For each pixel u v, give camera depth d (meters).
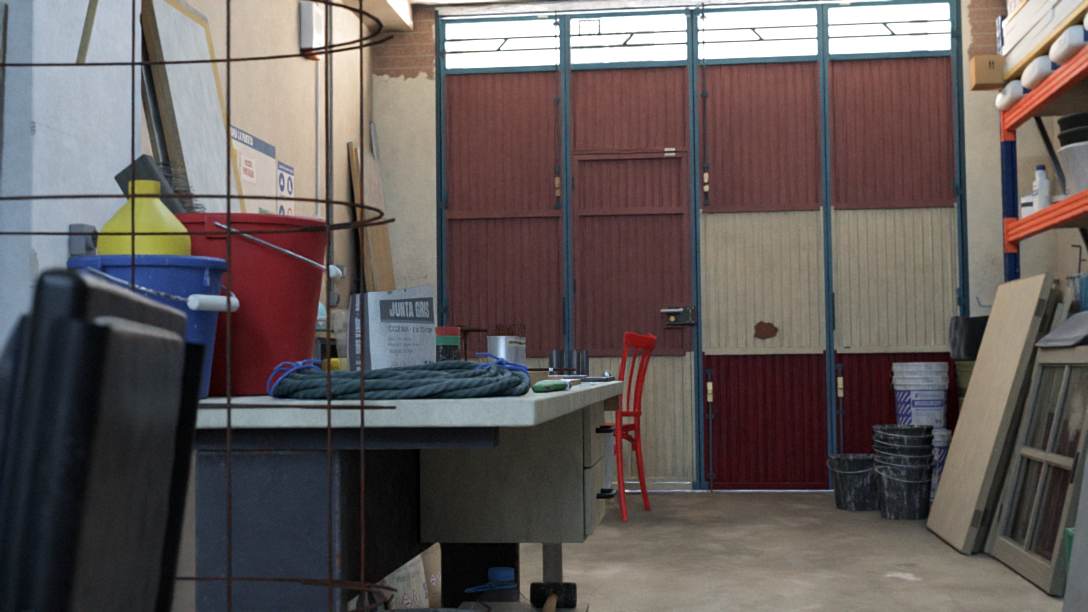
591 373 7.922
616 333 7.916
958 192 7.691
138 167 2.094
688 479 7.803
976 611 4.027
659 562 5.098
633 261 7.924
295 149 6.561
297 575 1.704
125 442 0.683
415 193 8.075
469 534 2.880
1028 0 5.838
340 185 7.371
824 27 7.833
